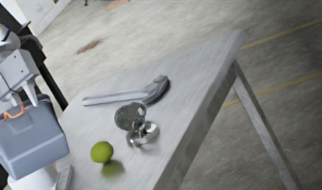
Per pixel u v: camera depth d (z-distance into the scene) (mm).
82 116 3283
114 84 3408
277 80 5071
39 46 5277
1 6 5589
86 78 6944
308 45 5273
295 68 5086
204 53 3193
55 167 2986
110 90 3372
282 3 6123
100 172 2757
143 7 7867
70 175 2839
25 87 2509
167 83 3096
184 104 2880
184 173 2757
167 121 2832
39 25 9037
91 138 3045
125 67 6682
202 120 2934
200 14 6853
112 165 2756
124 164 2716
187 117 2777
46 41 8611
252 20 6139
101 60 7149
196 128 2759
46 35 8820
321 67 4919
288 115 4625
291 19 5777
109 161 2795
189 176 4607
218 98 3065
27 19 8902
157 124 2853
